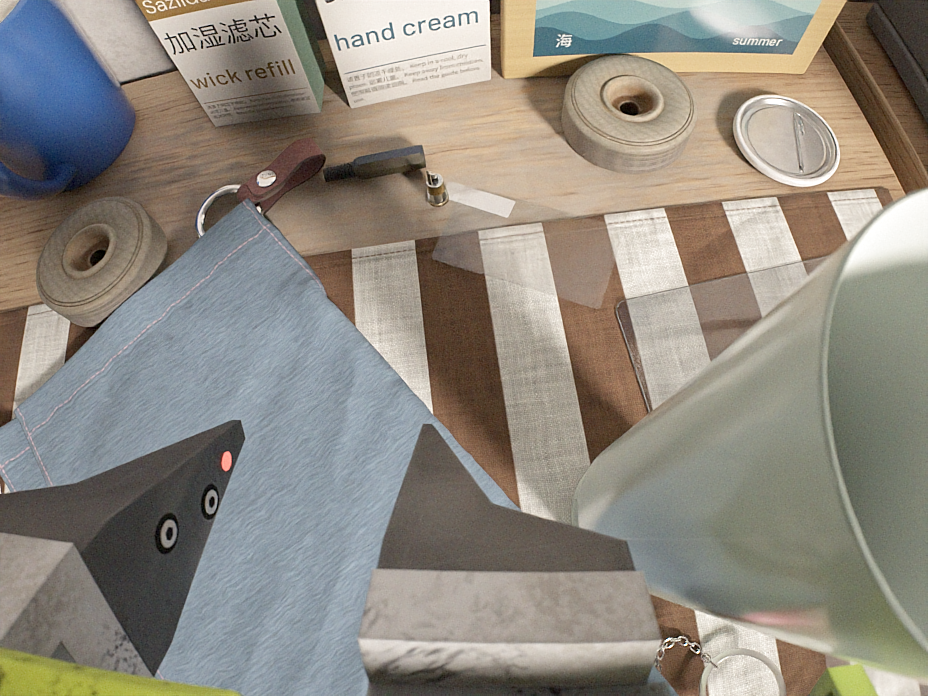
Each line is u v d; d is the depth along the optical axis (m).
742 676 0.170
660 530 0.083
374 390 0.207
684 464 0.070
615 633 0.062
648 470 0.088
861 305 0.072
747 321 0.214
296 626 0.181
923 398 0.077
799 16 0.225
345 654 0.177
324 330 0.214
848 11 0.280
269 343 0.218
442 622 0.064
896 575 0.077
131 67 0.294
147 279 0.228
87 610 0.075
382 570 0.071
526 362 0.214
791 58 0.251
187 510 0.107
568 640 0.061
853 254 0.057
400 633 0.062
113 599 0.081
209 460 0.118
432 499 0.093
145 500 0.093
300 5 0.234
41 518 0.081
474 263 0.230
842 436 0.101
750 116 0.248
